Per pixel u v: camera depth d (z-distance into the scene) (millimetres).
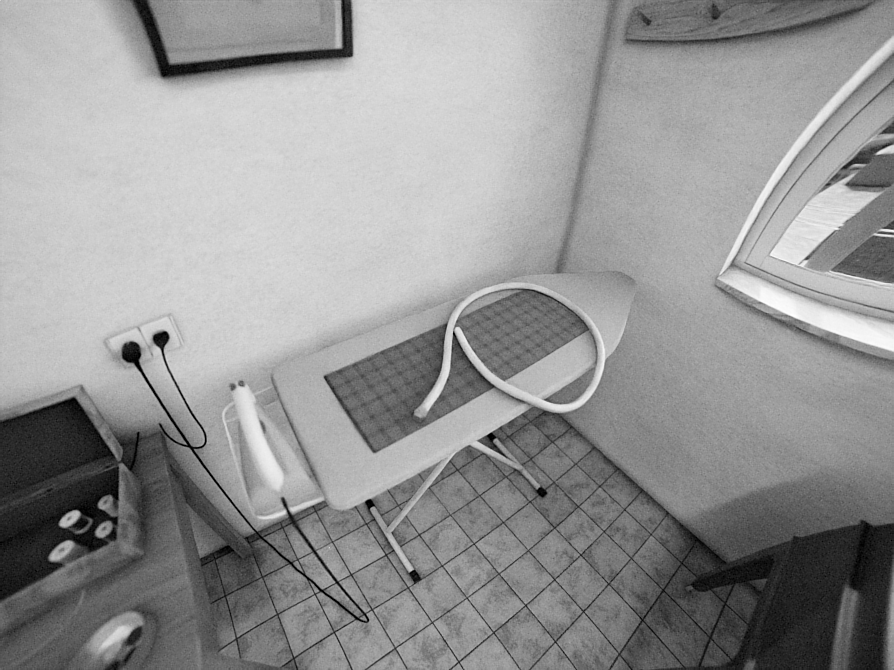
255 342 884
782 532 1008
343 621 1080
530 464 1591
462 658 998
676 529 1299
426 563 1257
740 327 945
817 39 673
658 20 829
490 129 939
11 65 418
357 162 790
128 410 757
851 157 768
